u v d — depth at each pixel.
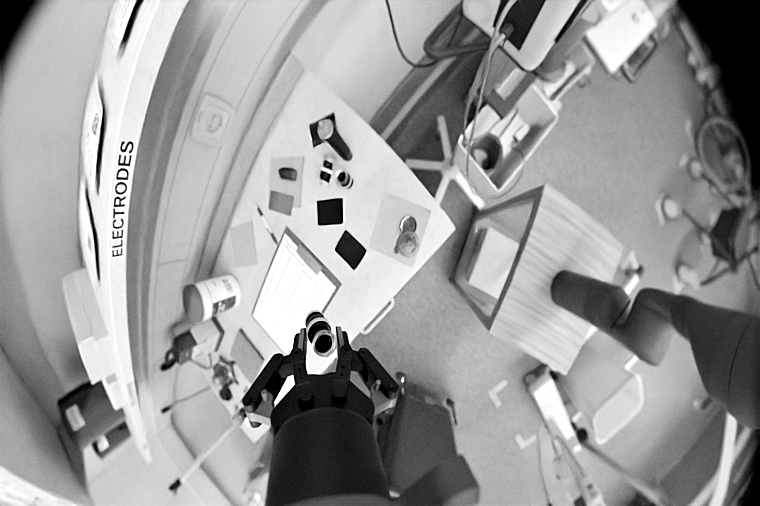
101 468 0.571
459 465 0.076
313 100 0.404
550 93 0.496
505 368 1.275
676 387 0.656
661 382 0.749
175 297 0.521
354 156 0.420
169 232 0.372
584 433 0.762
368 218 0.452
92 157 0.084
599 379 0.776
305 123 0.426
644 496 0.936
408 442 1.004
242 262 0.601
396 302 1.402
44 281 0.149
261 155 0.483
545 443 1.305
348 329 0.549
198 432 1.218
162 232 0.354
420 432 1.095
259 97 0.375
